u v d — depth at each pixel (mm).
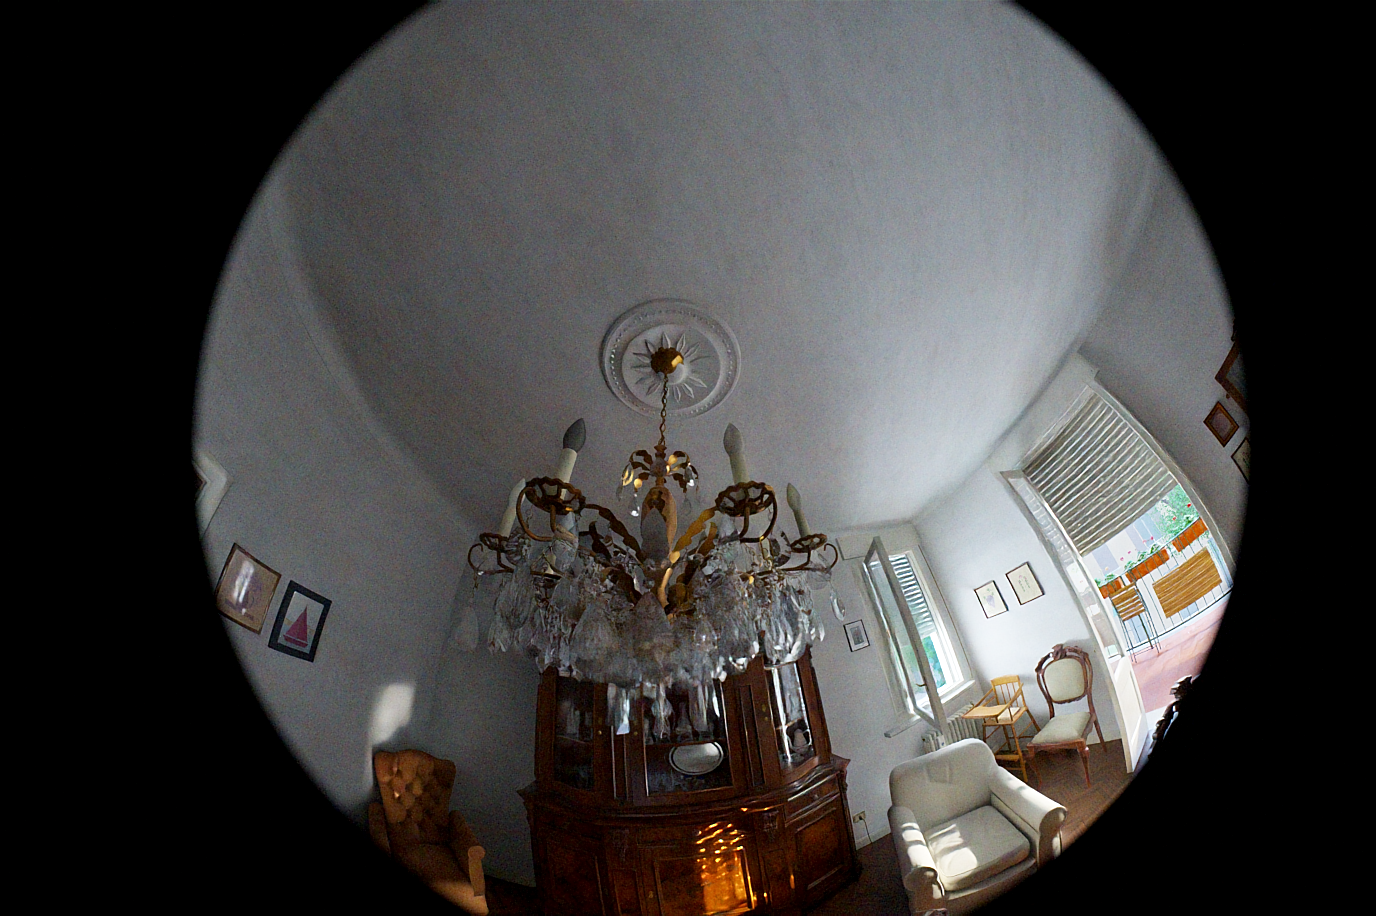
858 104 481
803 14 250
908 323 1146
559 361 1108
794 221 811
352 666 521
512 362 1061
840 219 803
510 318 916
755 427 1570
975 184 621
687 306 1009
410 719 743
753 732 1205
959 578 2288
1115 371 855
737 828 722
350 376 793
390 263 568
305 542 473
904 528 3012
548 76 336
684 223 791
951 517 2533
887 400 1526
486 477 1610
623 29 271
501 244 702
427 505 1539
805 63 391
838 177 687
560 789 805
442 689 1126
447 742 849
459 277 732
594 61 338
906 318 1125
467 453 1418
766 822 735
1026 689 1139
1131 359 709
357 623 678
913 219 780
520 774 910
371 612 812
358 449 909
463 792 618
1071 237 654
